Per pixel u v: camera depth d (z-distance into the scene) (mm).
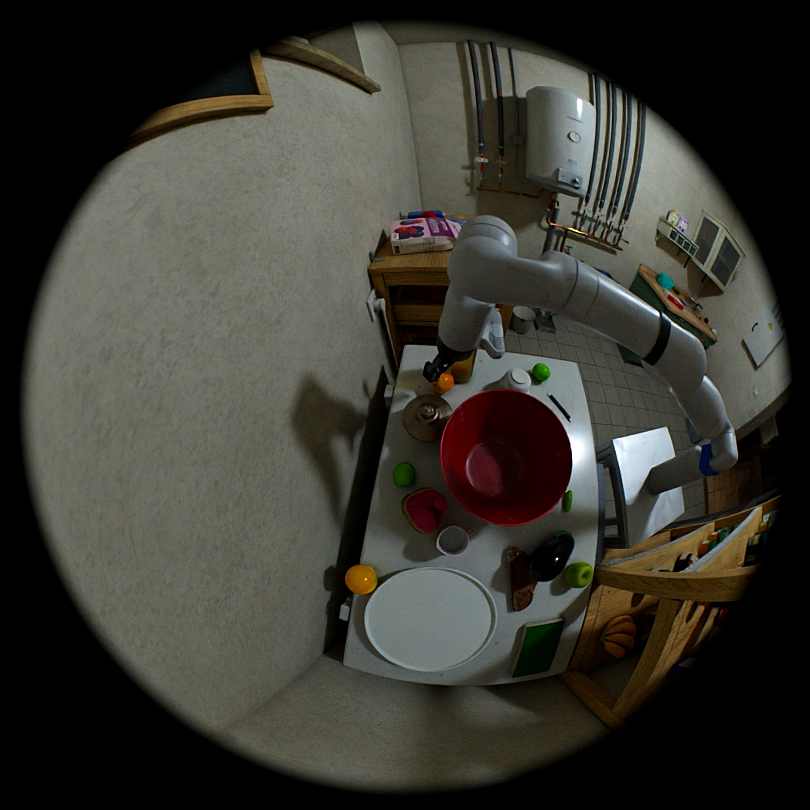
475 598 361
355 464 673
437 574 402
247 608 197
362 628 365
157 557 92
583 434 524
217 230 139
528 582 366
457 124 623
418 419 529
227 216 142
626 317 142
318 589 427
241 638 155
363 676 309
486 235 159
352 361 588
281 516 327
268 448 302
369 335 689
